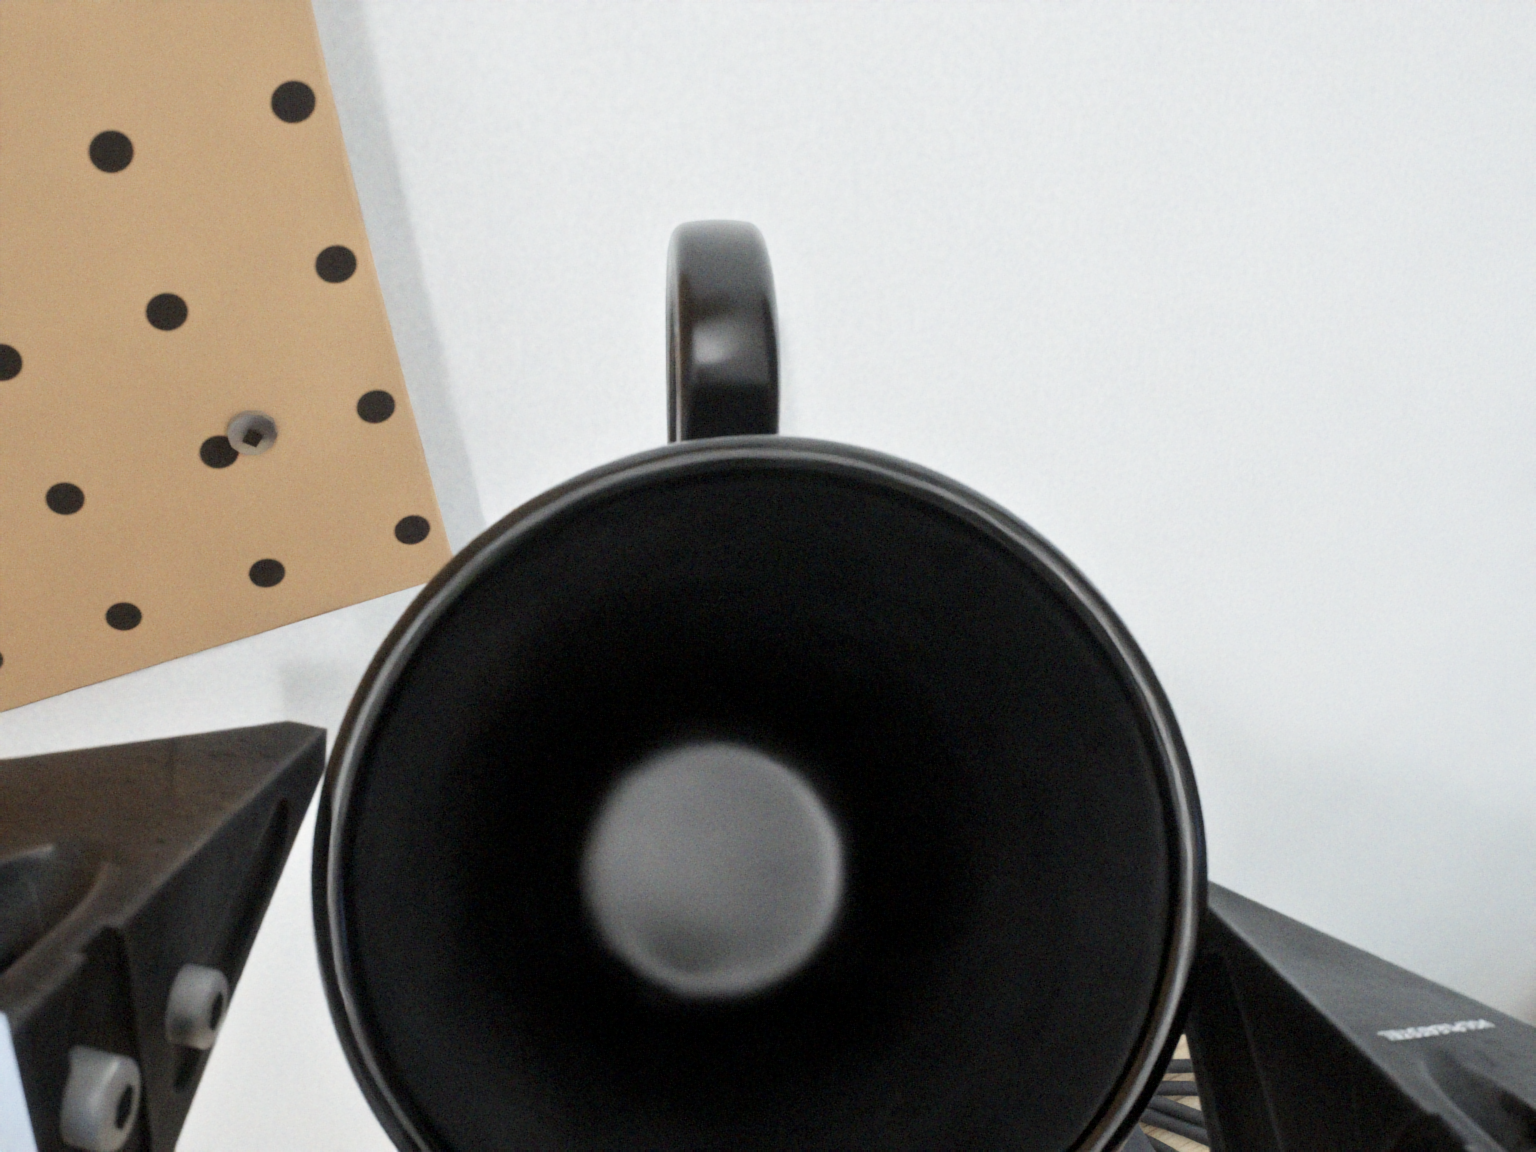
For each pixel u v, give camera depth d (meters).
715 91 0.205
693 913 0.206
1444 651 0.438
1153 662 0.360
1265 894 0.510
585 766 0.207
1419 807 0.527
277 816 0.110
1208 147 0.250
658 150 0.208
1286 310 0.290
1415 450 0.348
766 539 0.142
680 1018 0.199
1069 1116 0.111
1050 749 0.141
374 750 0.109
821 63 0.209
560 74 0.194
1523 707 0.510
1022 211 0.244
